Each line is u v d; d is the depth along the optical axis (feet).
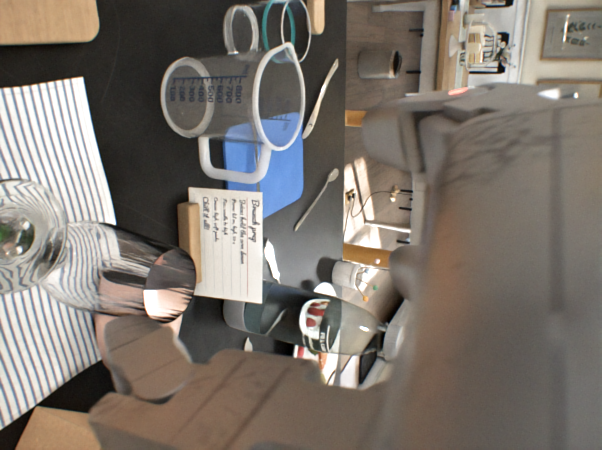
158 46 1.763
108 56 1.573
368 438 0.204
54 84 1.410
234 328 2.538
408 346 0.175
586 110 0.237
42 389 1.527
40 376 1.513
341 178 3.586
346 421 0.217
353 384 15.061
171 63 1.836
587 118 0.227
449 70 9.339
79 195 1.549
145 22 1.690
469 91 0.431
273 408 0.237
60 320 1.554
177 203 1.989
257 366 0.274
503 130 0.245
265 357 0.295
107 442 0.264
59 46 1.411
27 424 1.491
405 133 0.486
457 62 9.939
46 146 1.420
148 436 0.240
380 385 0.250
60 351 1.570
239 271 2.043
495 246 0.173
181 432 0.237
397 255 0.610
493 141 0.236
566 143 0.208
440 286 0.177
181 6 1.837
